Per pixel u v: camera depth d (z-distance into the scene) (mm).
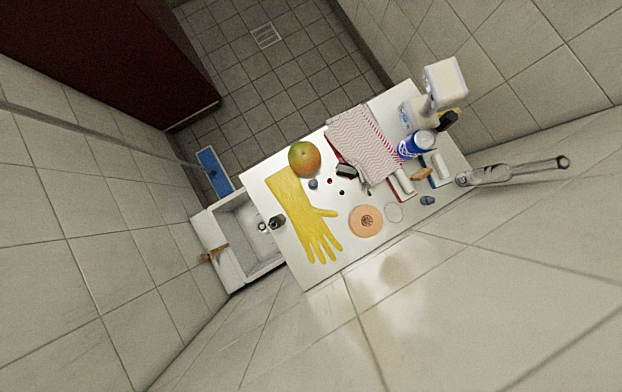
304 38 1614
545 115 767
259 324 558
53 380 419
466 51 901
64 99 817
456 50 938
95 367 487
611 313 170
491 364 184
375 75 1576
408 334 263
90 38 768
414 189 599
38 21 658
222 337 619
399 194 598
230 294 1136
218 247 1063
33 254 494
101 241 658
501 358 184
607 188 307
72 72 834
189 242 1055
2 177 516
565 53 637
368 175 595
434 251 415
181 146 1528
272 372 340
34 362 409
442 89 415
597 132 505
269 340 446
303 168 549
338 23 1625
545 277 232
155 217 932
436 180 601
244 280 1114
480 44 837
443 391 185
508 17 714
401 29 1150
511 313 216
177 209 1111
